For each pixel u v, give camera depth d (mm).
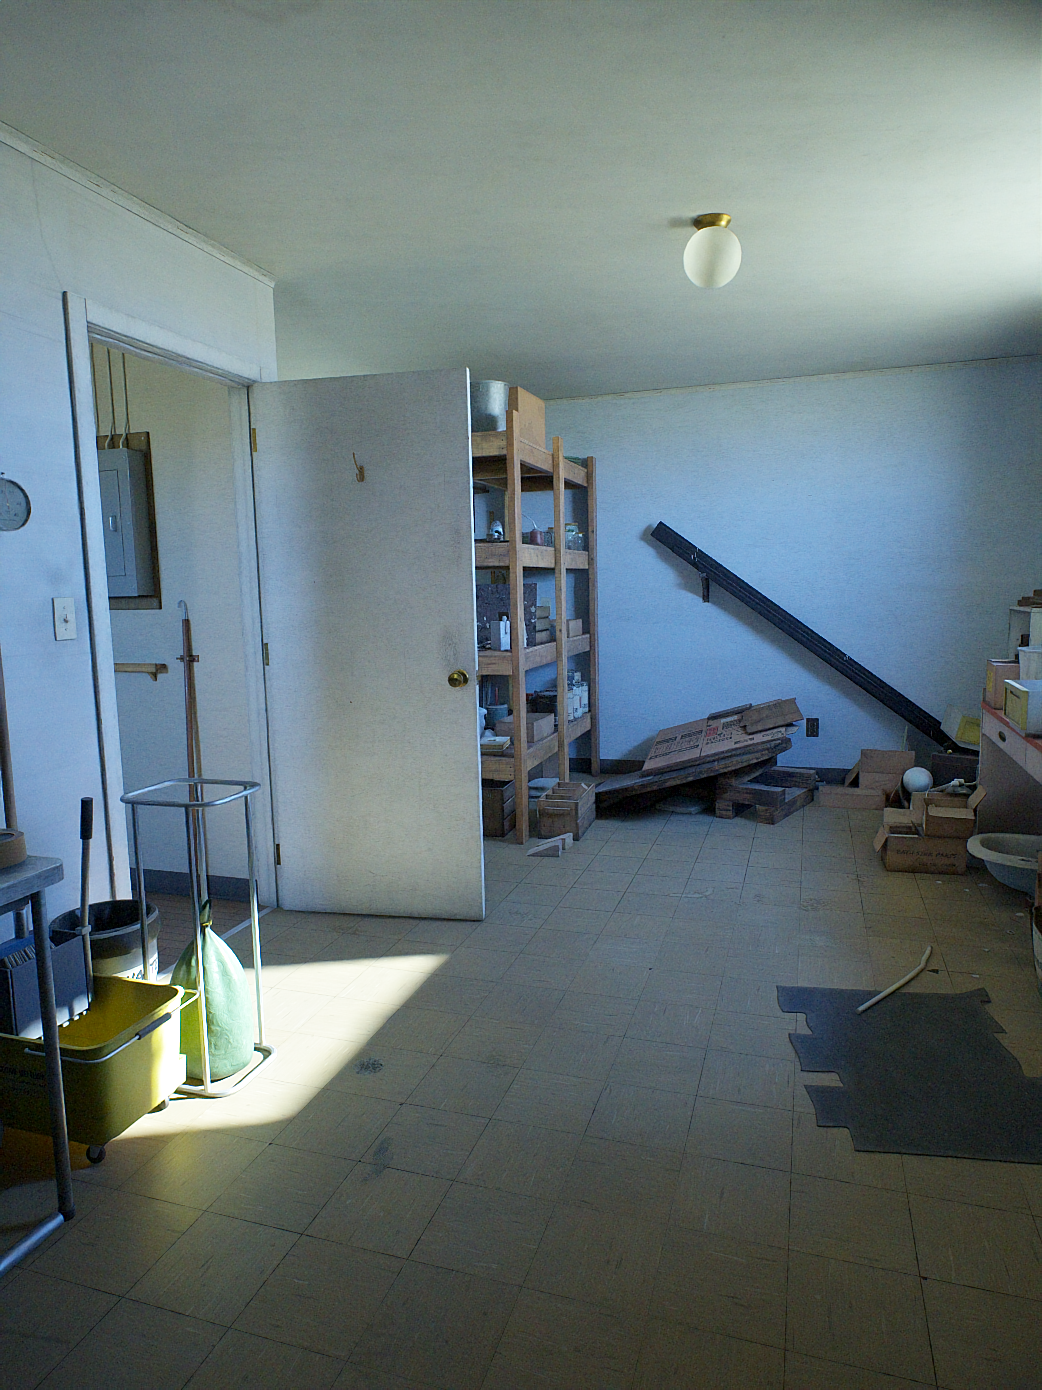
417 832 3311
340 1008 2653
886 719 5258
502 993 2726
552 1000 2673
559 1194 1822
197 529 3445
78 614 2486
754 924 3226
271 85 2067
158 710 3608
